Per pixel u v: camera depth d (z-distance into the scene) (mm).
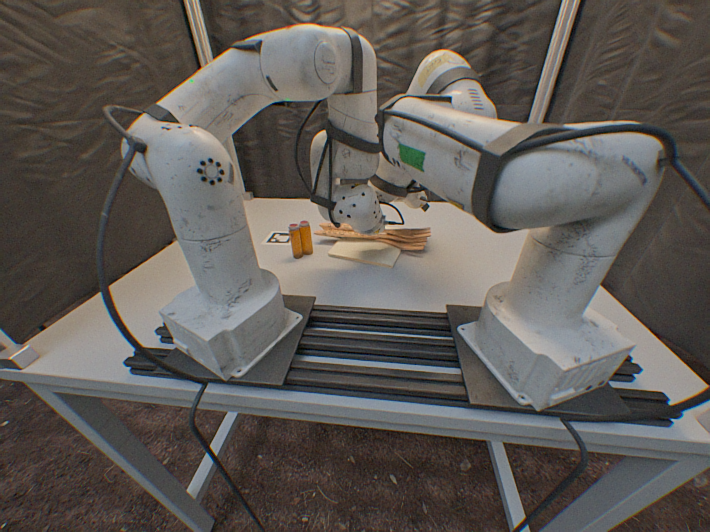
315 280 588
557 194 184
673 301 419
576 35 695
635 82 507
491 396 318
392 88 832
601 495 469
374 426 387
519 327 310
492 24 727
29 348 409
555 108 777
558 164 179
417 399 343
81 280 545
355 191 493
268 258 671
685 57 425
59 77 485
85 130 531
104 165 570
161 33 695
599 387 325
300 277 598
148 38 664
